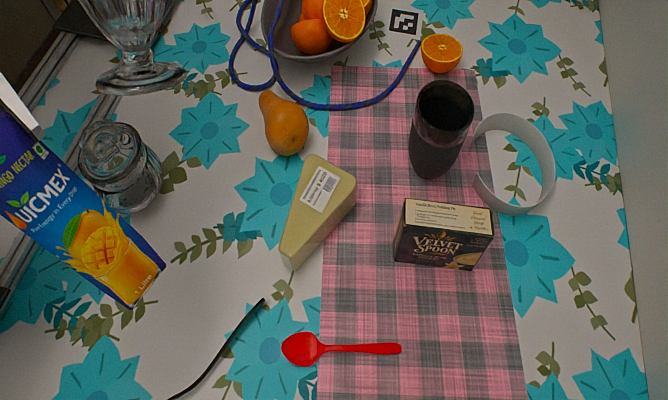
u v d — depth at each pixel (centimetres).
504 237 54.2
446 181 57.7
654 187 50.7
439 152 50.0
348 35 58.9
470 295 50.6
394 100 64.1
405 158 59.4
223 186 57.3
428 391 45.8
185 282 51.2
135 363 46.9
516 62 68.1
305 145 60.4
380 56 68.5
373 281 51.3
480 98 64.6
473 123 62.3
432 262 51.0
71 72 66.3
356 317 49.3
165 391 45.7
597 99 64.7
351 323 49.0
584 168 59.1
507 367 46.9
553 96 64.9
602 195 57.1
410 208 45.6
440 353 47.5
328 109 62.8
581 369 47.0
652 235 49.6
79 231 30.7
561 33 71.2
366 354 47.4
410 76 66.4
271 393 45.7
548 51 69.3
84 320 49.0
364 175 58.1
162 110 63.1
